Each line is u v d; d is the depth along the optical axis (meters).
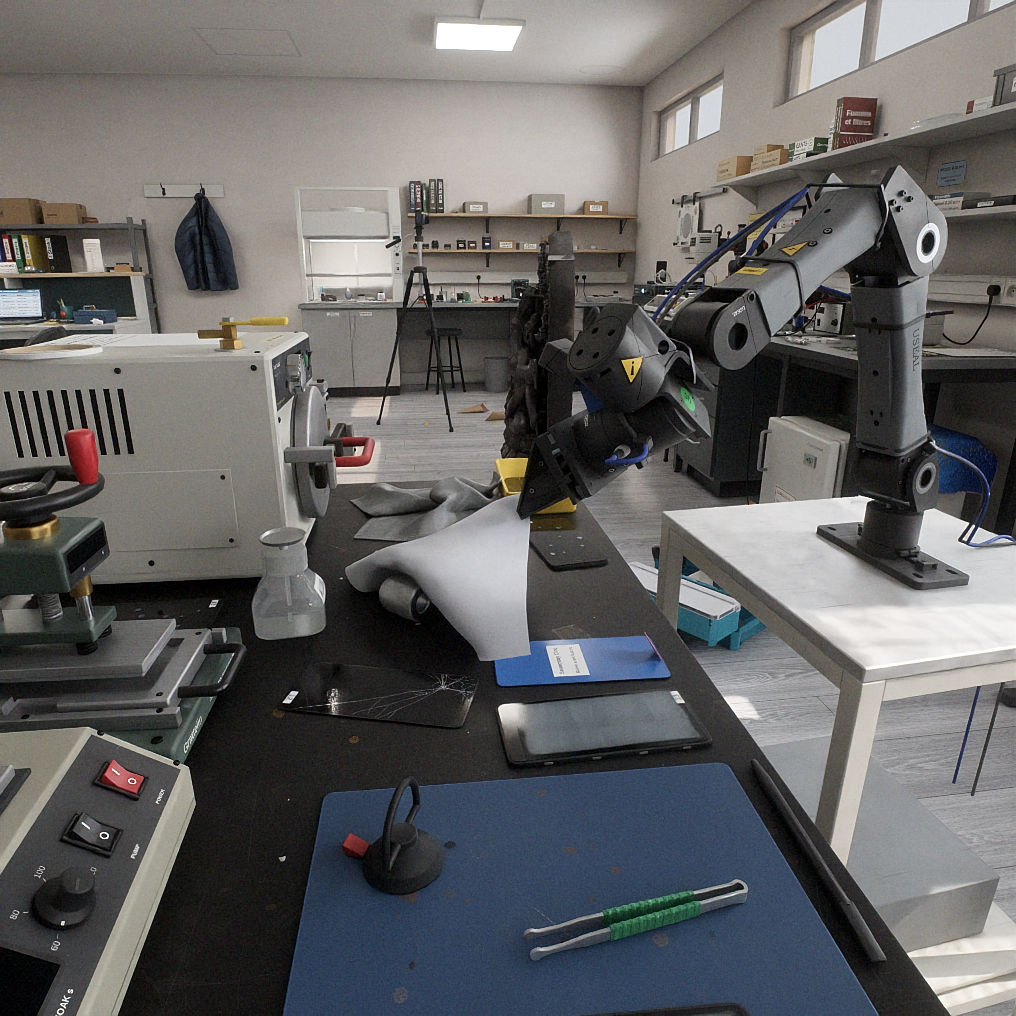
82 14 4.313
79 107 5.671
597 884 0.380
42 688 0.494
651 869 0.390
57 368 0.649
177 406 0.673
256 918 0.362
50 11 4.246
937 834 0.956
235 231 6.127
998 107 2.134
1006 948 0.897
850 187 0.649
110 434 0.674
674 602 1.060
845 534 0.917
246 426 0.687
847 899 0.364
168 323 6.297
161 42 4.895
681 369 0.613
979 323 2.580
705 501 3.353
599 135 6.257
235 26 4.596
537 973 0.331
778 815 0.432
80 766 0.374
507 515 0.732
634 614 0.686
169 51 5.105
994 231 2.488
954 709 1.763
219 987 0.326
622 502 3.338
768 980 0.327
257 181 6.023
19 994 0.267
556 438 0.628
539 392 2.846
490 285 6.556
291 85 5.823
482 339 6.706
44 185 5.818
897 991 0.323
